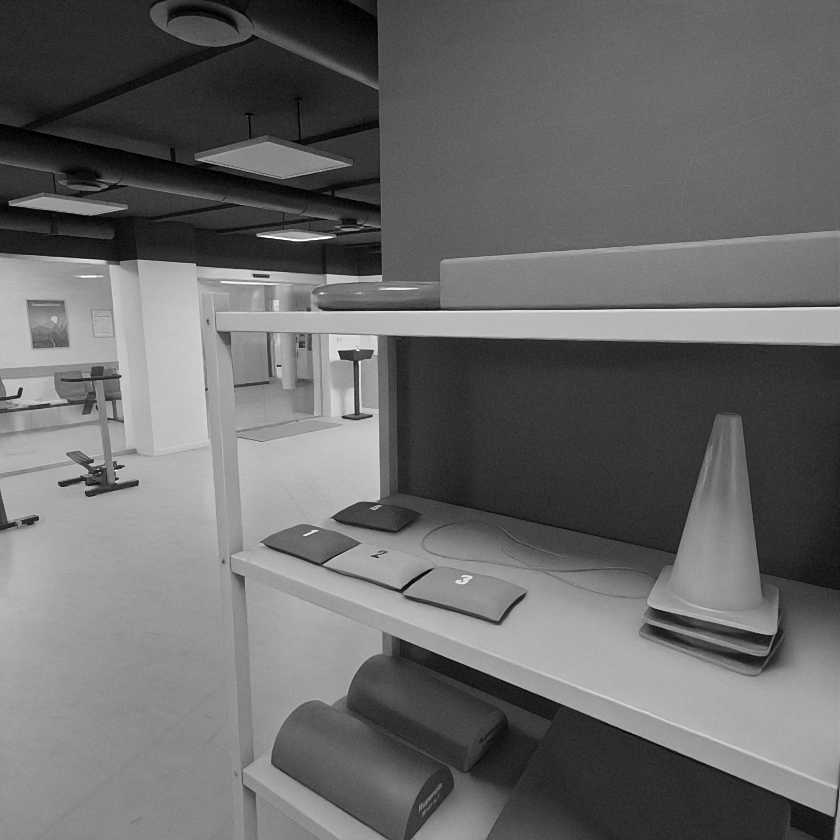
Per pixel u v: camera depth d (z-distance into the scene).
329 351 9.961
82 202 4.556
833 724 0.604
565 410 1.128
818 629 0.780
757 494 0.957
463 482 1.291
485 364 1.217
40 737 2.545
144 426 7.486
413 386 1.335
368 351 9.863
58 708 2.726
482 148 1.154
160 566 4.217
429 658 1.421
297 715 1.122
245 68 2.780
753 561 0.714
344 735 1.066
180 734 2.546
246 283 8.701
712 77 0.914
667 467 1.032
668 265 0.566
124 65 2.758
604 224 1.038
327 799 1.024
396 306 0.870
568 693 0.669
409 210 1.274
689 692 0.651
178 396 7.617
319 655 3.110
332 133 3.734
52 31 2.440
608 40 0.994
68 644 3.244
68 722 2.633
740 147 0.905
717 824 0.895
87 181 3.610
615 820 0.922
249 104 3.253
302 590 0.920
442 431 1.305
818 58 0.838
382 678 1.239
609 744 1.034
